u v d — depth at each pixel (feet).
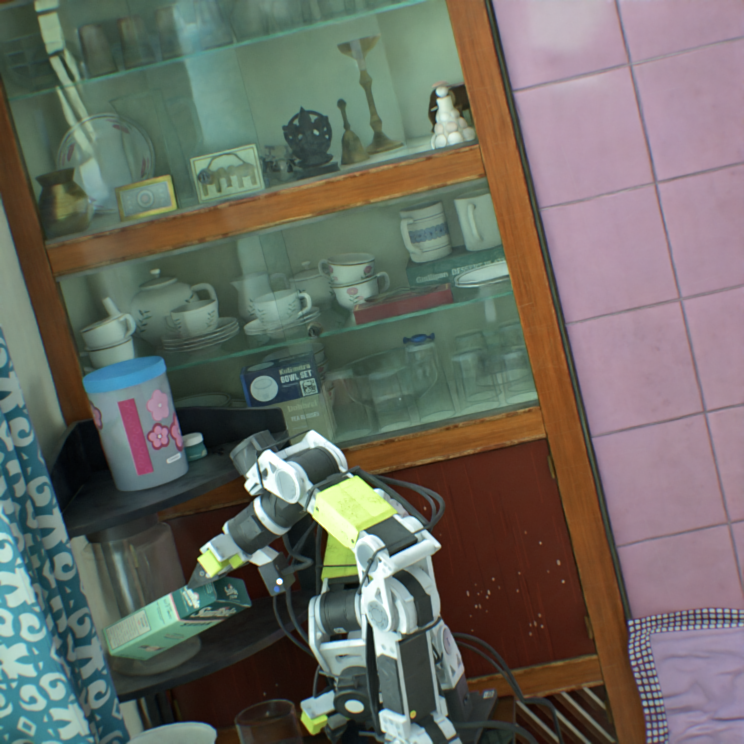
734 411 11.309
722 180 11.021
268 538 8.498
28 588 8.391
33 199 11.284
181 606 8.655
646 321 11.230
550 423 11.331
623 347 11.273
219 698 11.866
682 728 11.402
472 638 9.759
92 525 10.365
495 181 11.041
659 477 11.428
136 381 10.633
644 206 11.082
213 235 11.224
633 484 11.447
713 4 10.809
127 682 10.698
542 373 11.268
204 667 10.648
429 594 8.022
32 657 8.533
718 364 11.255
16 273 11.253
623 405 11.348
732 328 11.203
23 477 9.120
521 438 11.364
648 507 11.471
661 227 11.102
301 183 11.142
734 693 11.307
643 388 11.317
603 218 11.113
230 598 8.689
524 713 11.750
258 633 10.956
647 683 11.571
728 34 10.840
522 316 11.202
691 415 11.344
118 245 11.276
